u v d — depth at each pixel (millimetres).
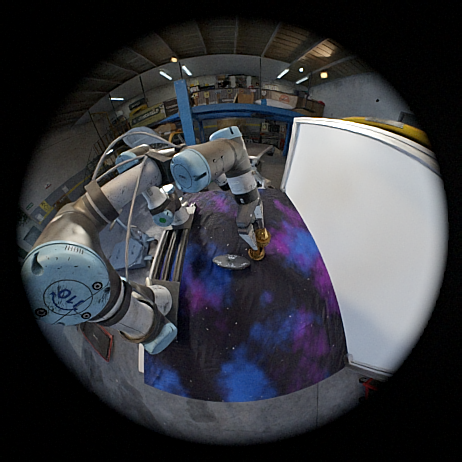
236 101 1362
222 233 561
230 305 349
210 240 537
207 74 2249
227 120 4687
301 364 171
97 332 438
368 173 161
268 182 2036
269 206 683
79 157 2075
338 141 229
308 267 415
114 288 68
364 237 210
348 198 265
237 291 382
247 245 510
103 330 538
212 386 144
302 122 350
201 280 413
